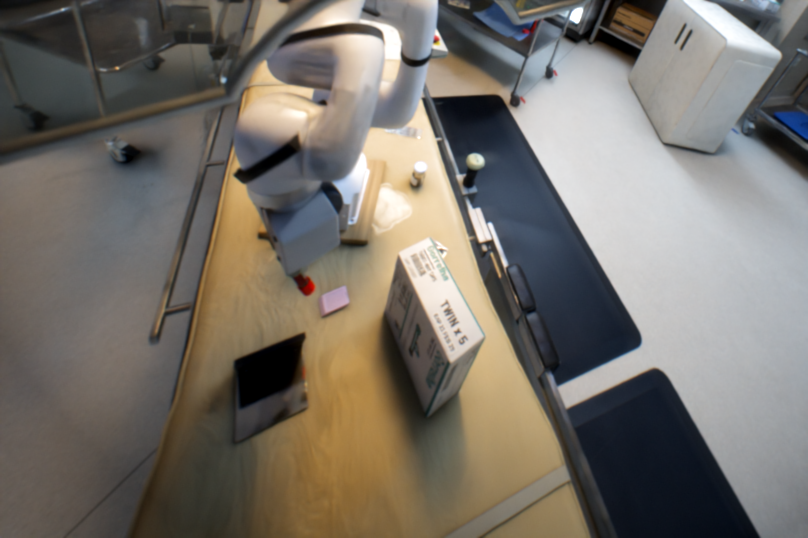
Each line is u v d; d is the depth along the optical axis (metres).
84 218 1.358
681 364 1.452
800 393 1.473
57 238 1.287
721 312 1.679
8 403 0.962
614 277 1.692
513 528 0.453
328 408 0.501
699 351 1.511
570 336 1.425
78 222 1.343
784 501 1.186
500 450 0.509
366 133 0.409
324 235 0.409
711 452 1.243
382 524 0.432
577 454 0.592
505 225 1.763
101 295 1.189
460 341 0.469
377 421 0.503
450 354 0.455
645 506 1.089
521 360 0.762
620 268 1.738
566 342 1.404
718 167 2.595
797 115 3.048
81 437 0.946
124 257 1.289
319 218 0.404
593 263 1.714
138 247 1.324
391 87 0.637
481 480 0.481
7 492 0.855
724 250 1.985
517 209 1.857
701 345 1.533
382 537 0.424
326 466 0.458
